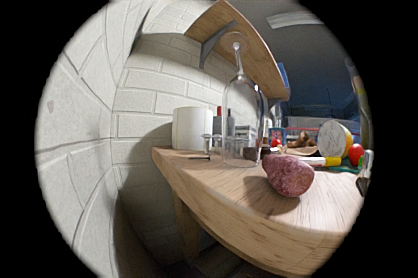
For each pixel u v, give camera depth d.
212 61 0.380
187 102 0.329
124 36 0.069
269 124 0.692
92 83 0.056
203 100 0.371
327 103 1.860
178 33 0.243
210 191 0.059
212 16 0.151
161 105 0.273
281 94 0.718
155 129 0.271
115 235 0.072
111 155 0.191
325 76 0.790
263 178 0.071
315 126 1.779
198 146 0.219
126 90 0.197
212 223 0.055
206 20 0.174
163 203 0.297
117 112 0.192
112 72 0.111
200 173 0.086
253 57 0.373
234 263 0.247
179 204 0.239
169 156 0.147
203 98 0.370
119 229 0.102
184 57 0.291
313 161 0.069
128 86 0.198
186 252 0.269
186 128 0.212
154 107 0.261
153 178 0.275
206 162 0.124
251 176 0.078
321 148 0.097
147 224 0.251
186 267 0.291
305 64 1.015
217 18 0.160
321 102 2.145
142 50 0.188
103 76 0.081
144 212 0.249
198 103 0.358
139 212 0.238
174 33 0.233
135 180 0.238
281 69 0.579
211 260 0.289
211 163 0.121
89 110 0.069
